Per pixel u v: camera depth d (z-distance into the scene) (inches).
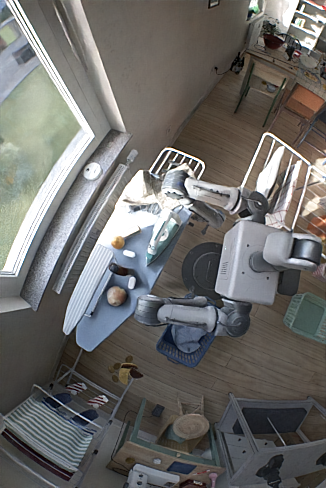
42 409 32.25
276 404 61.35
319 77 52.64
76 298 35.83
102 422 62.06
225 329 24.39
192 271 72.38
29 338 44.06
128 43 23.99
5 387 35.81
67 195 43.99
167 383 69.62
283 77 50.13
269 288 23.57
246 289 23.65
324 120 62.44
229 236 29.61
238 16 46.56
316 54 78.44
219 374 69.53
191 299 34.50
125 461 37.78
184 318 24.35
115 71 27.49
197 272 68.63
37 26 10.45
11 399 39.59
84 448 27.68
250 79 64.92
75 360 71.23
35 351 49.38
